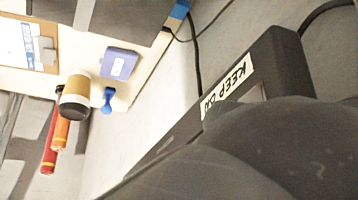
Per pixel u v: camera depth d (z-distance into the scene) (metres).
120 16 0.483
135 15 0.480
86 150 1.679
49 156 1.450
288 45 0.177
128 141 0.793
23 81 0.724
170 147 0.296
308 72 0.172
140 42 0.535
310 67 0.249
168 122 0.539
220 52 0.407
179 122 0.287
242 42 0.359
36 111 1.738
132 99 0.791
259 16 0.336
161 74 0.641
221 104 0.107
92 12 0.476
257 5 0.345
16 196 1.496
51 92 0.765
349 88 0.211
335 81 0.223
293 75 0.165
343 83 0.216
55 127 1.476
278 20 0.303
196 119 0.254
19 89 0.754
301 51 0.180
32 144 1.643
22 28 0.566
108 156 1.016
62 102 0.625
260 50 0.188
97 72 0.690
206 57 0.445
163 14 0.478
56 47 0.613
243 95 0.194
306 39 0.260
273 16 0.312
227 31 0.400
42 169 1.417
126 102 0.805
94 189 1.143
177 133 0.286
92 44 0.609
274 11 0.312
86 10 0.470
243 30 0.362
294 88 0.160
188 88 0.485
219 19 0.431
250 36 0.345
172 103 0.540
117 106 0.824
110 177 0.912
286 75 0.164
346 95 0.212
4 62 0.654
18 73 0.696
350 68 0.214
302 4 0.274
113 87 0.743
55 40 0.595
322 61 0.239
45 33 0.579
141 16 0.482
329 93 0.226
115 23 0.496
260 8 0.338
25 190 1.523
